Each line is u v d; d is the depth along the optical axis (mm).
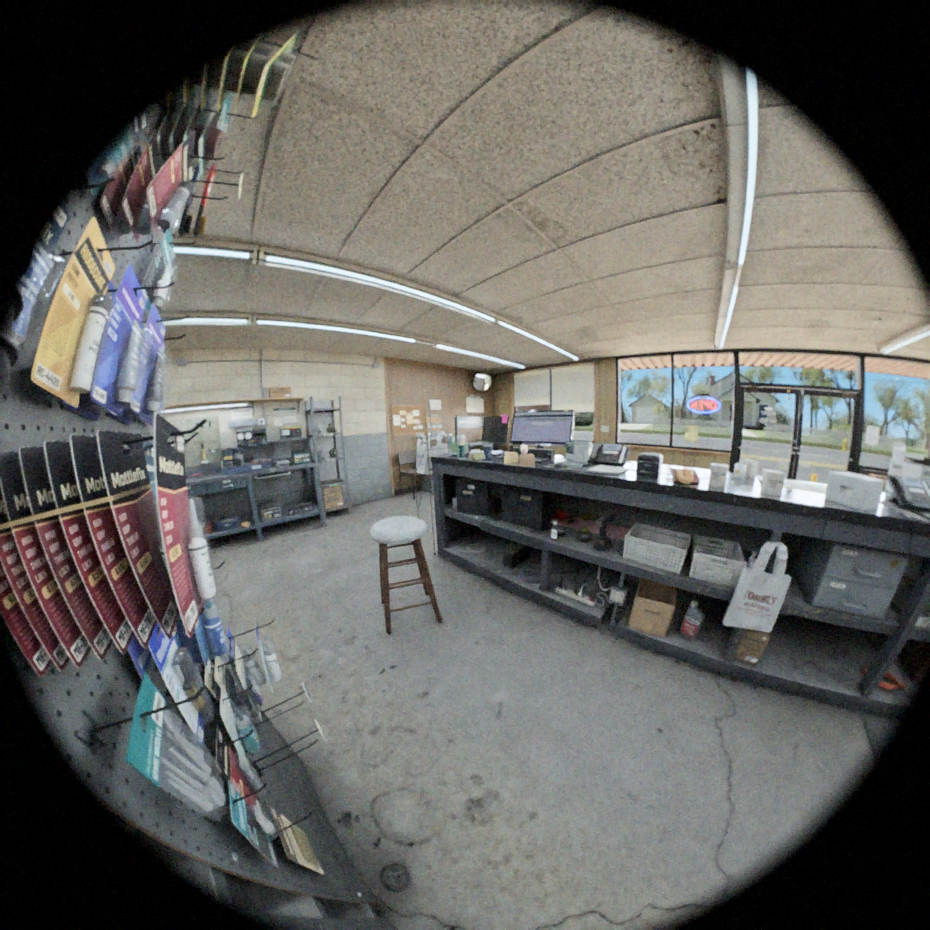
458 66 333
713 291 1630
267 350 3024
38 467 53
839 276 719
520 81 387
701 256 1235
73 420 126
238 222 864
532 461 1748
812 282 944
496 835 457
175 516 136
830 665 563
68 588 64
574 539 1680
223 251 974
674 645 1095
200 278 1190
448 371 5459
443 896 265
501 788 624
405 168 812
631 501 1224
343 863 291
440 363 5176
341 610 1679
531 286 2108
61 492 65
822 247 611
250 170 583
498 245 1509
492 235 1398
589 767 659
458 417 5805
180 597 117
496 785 637
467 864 365
